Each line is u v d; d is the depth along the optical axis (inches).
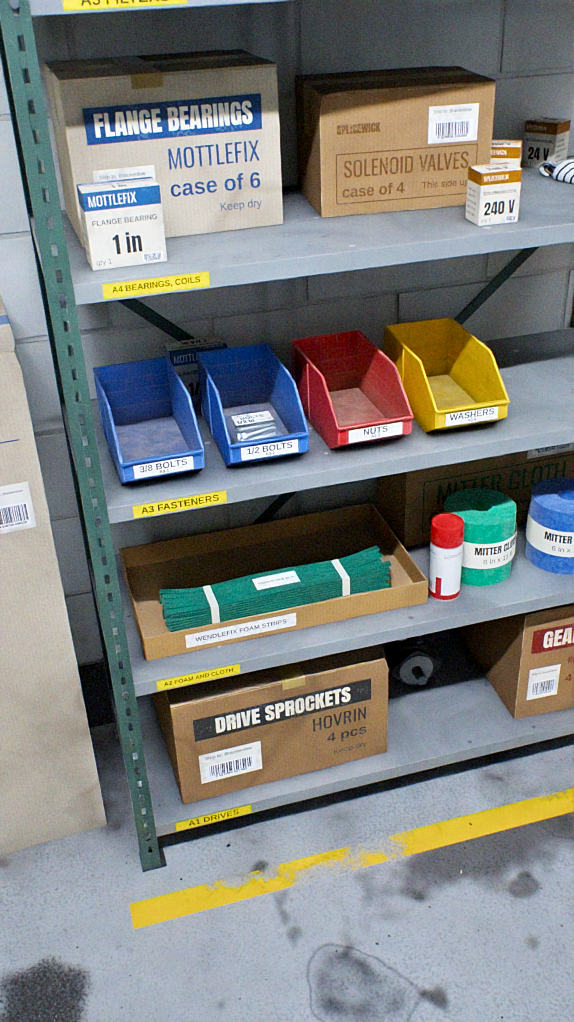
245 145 62.94
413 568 80.78
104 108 59.45
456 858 81.88
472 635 95.70
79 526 85.39
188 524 88.37
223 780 81.71
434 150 66.34
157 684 72.80
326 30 71.31
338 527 89.13
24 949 76.15
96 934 77.02
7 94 65.97
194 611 76.43
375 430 68.59
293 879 80.68
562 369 81.03
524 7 74.48
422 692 92.38
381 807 86.81
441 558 77.35
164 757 86.43
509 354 84.18
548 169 75.48
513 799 87.05
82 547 86.49
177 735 77.81
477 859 81.72
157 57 65.99
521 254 84.23
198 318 79.38
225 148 62.67
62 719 79.17
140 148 61.20
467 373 76.48
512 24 74.84
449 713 89.84
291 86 72.51
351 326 83.33
